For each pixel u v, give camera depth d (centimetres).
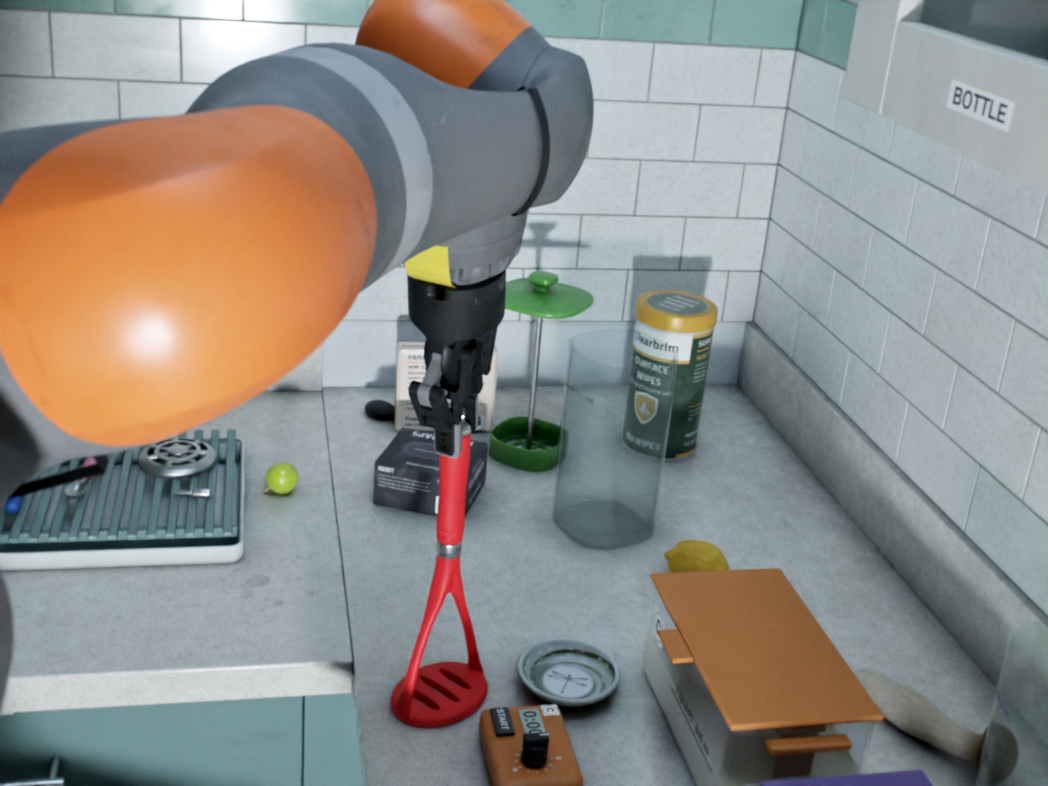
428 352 94.1
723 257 178.2
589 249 173.8
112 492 142.3
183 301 44.4
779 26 166.5
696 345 155.5
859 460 148.8
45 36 149.7
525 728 105.7
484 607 127.4
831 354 158.4
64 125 48.8
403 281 170.4
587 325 179.0
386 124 64.3
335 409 168.2
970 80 71.3
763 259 179.6
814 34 162.9
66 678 112.3
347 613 124.8
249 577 129.1
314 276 48.6
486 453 149.9
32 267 43.9
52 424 46.7
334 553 134.7
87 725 118.9
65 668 113.2
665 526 145.7
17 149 46.9
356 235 53.5
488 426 164.7
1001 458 122.2
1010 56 67.6
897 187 141.9
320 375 172.3
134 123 48.6
